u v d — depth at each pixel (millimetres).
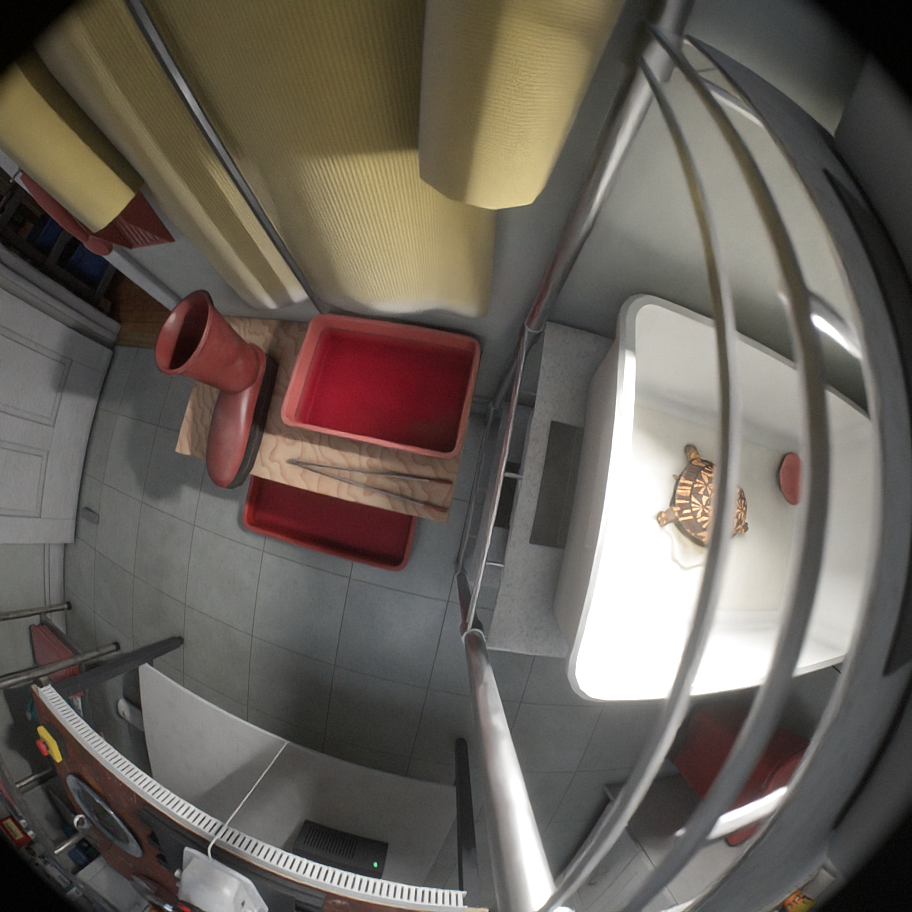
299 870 290
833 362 317
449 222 245
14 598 660
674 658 317
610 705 963
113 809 262
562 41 64
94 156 112
